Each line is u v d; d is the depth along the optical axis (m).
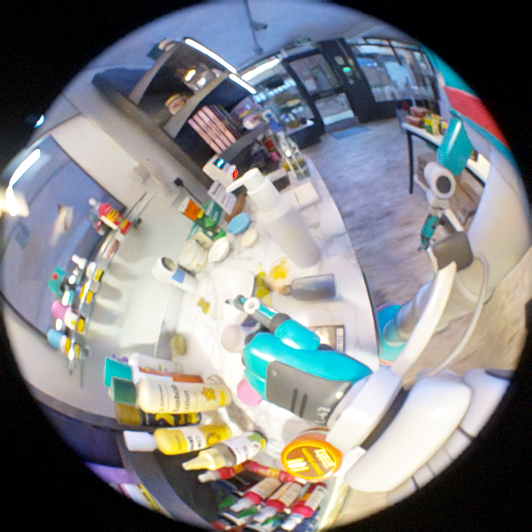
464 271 0.091
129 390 0.102
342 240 0.281
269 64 1.309
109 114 0.201
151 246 0.448
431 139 0.365
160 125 0.397
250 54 0.941
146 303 0.386
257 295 0.319
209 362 0.305
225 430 0.179
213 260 0.442
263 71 1.478
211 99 0.472
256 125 0.484
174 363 0.330
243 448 0.114
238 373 0.257
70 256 0.175
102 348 0.213
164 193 0.518
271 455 0.130
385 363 0.613
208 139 0.537
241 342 0.199
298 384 0.052
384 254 1.006
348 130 2.305
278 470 0.130
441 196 0.138
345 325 0.208
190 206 0.437
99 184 0.255
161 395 0.133
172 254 0.522
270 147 0.917
